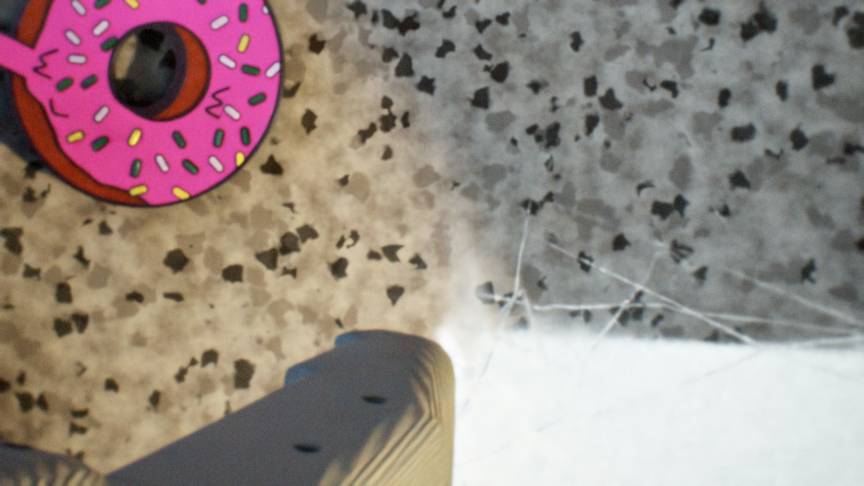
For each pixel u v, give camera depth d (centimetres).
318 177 26.1
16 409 26.3
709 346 25.7
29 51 25.8
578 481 25.8
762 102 25.7
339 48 26.1
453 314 25.9
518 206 25.9
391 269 26.0
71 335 26.2
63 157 25.8
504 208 25.9
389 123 26.0
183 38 25.7
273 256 26.1
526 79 25.9
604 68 25.8
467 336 25.9
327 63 26.1
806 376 25.6
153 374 26.2
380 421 12.4
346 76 26.1
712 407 25.7
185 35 25.7
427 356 14.0
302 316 26.0
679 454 25.7
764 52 25.7
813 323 25.6
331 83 26.1
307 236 26.1
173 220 26.2
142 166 25.7
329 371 13.4
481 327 25.9
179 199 25.7
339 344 14.5
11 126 26.3
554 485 25.8
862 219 25.6
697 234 25.7
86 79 25.7
